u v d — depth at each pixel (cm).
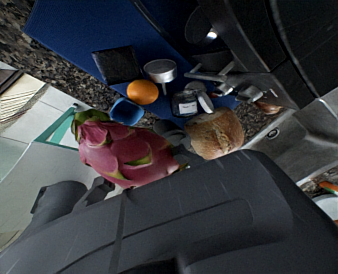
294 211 7.6
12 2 35.0
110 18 37.6
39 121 126.2
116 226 11.3
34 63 38.2
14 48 36.9
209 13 22.0
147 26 39.7
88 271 10.3
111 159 14.0
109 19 37.6
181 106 44.0
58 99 122.2
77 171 72.4
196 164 13.8
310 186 95.4
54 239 12.8
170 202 11.0
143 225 10.5
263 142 94.0
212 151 52.1
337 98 66.8
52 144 66.4
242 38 21.8
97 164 14.6
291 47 23.6
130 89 39.9
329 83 28.3
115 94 45.2
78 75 40.9
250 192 9.5
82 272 10.5
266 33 22.0
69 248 11.6
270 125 65.3
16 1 35.1
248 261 6.8
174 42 37.7
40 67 38.7
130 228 10.7
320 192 100.0
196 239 8.9
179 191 11.4
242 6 19.9
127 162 14.1
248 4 20.0
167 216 10.3
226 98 54.5
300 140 101.2
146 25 39.6
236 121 50.7
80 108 128.8
